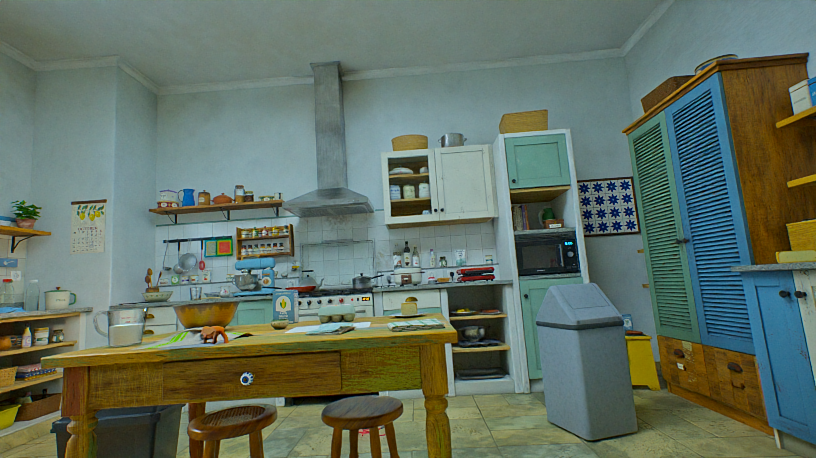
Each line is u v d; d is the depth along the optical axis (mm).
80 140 3528
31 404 2902
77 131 3540
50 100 3589
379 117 4026
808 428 1780
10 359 3218
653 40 3521
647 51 3616
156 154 4075
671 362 2821
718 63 2217
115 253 3430
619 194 3812
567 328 2249
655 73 3521
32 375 2959
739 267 2024
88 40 3337
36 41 3317
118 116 3583
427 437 1118
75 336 3235
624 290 3706
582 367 2178
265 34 3386
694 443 2059
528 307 3180
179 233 3952
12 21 3077
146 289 3672
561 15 3392
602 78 3977
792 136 2175
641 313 3673
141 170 3832
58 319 3259
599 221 3786
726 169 2218
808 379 1761
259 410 1585
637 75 3790
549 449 2082
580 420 2179
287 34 3403
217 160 4042
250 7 3061
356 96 4066
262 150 4035
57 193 3473
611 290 3711
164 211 3809
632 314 3675
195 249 3924
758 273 1969
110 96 3570
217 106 4117
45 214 3453
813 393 1744
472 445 2191
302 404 3202
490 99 4000
